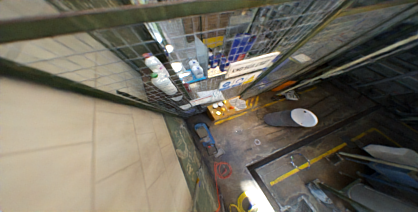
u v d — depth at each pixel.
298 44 0.569
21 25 0.163
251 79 0.911
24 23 0.162
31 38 0.181
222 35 2.012
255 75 0.836
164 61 1.076
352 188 1.355
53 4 0.452
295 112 1.481
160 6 0.200
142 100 0.639
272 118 1.855
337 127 2.042
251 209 1.409
